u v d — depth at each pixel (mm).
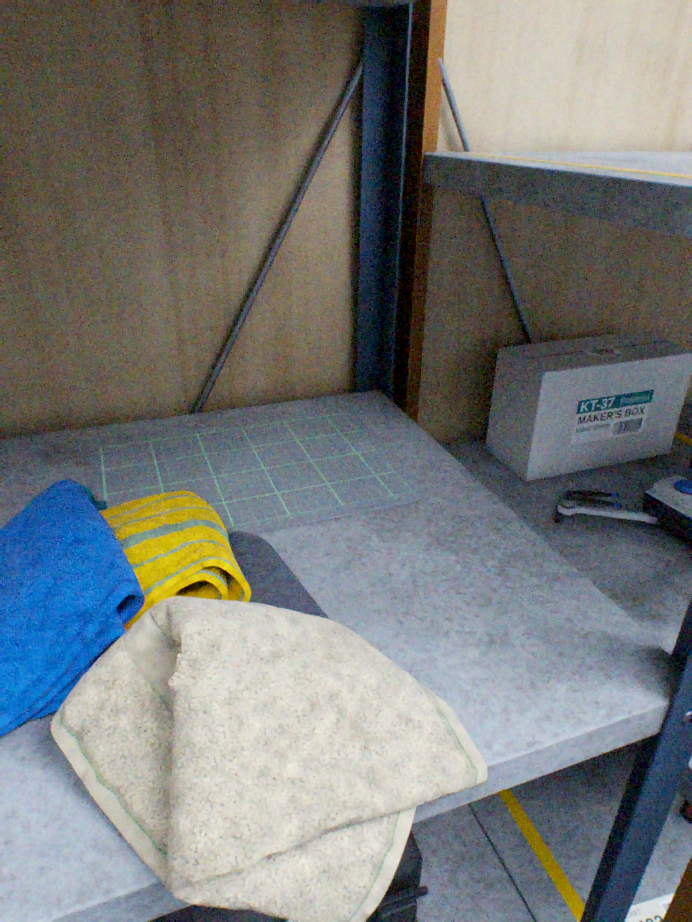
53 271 659
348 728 338
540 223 832
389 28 653
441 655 426
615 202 451
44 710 374
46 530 423
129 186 648
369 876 308
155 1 588
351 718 342
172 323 724
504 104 746
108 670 346
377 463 654
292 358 795
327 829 298
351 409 780
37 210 630
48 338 686
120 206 653
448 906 678
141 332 717
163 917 550
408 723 347
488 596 479
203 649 327
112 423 752
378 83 673
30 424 719
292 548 528
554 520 752
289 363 797
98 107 609
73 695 345
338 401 801
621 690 402
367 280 768
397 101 674
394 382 863
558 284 885
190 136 647
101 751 335
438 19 666
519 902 683
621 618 460
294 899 296
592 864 777
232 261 717
